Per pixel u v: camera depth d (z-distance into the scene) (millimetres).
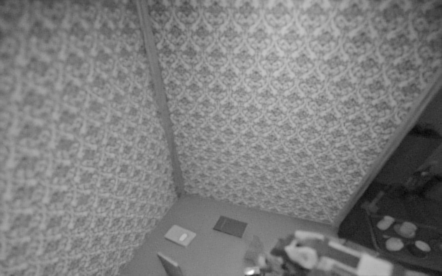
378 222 1405
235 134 873
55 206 526
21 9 381
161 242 984
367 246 2147
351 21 536
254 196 1112
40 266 524
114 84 616
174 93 818
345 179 879
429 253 1254
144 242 981
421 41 527
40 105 444
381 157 743
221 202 1217
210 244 983
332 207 1012
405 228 1320
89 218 639
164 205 1098
